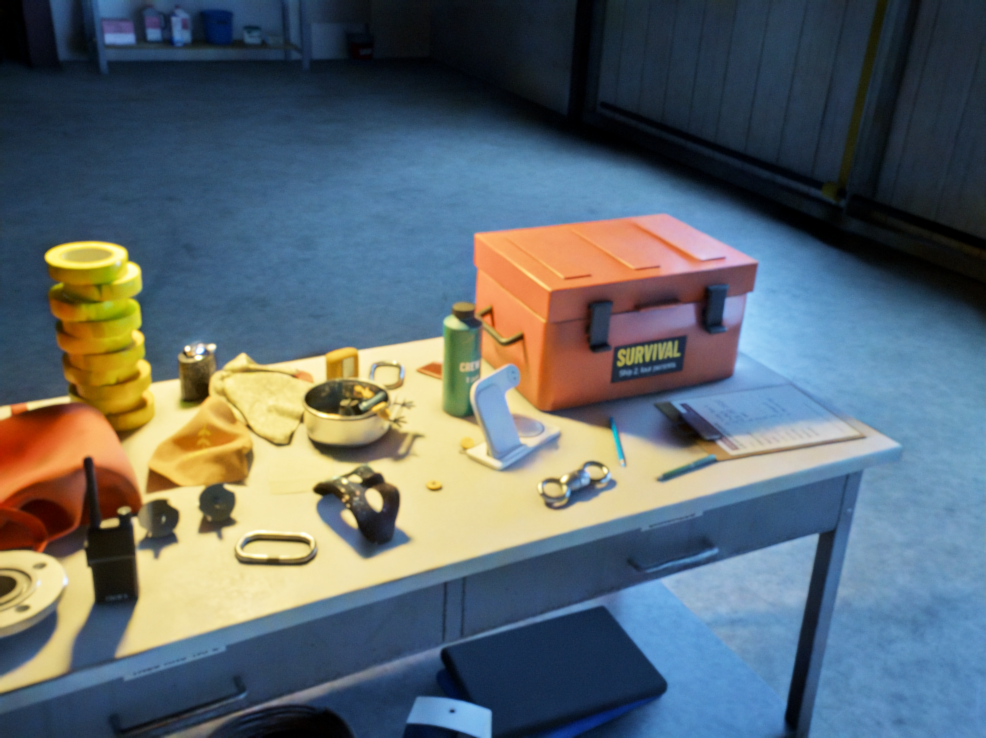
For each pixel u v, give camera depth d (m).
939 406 4.245
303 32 9.590
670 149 7.503
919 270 5.684
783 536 1.999
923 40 5.660
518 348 2.062
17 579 1.440
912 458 3.856
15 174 6.349
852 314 5.082
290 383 1.993
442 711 2.018
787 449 1.947
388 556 1.590
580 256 2.082
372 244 5.652
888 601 3.096
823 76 6.282
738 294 2.113
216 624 1.439
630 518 1.726
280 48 9.700
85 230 5.572
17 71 8.815
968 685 2.809
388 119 8.285
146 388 1.899
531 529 1.673
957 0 5.472
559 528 1.679
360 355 2.221
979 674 2.850
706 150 7.286
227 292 4.934
